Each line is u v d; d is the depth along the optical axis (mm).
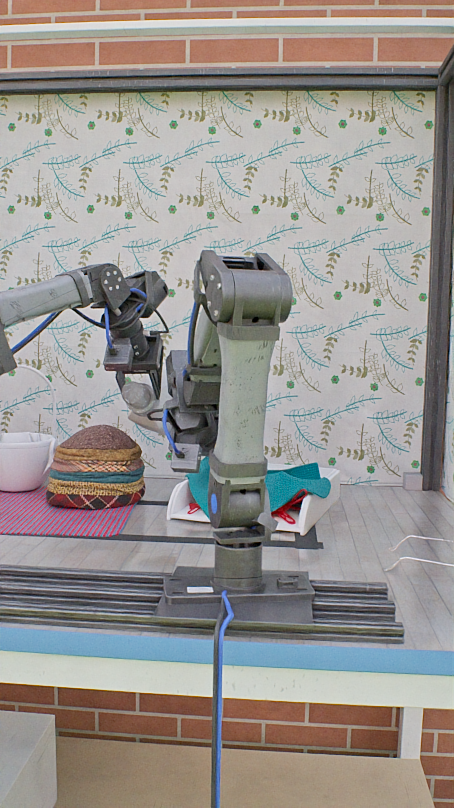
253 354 851
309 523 1314
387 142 1632
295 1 1642
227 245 1685
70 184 1705
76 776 1621
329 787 1599
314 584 973
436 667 817
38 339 1746
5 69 1720
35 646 856
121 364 1216
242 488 891
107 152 1685
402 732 1709
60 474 1425
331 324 1686
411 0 1618
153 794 1563
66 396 1759
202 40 1671
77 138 1692
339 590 971
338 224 1660
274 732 1833
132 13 1679
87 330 1731
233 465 877
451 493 1565
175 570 1000
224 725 1843
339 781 1621
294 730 1827
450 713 1785
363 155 1643
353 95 1627
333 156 1644
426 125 1621
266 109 1648
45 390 1760
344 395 1705
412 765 1685
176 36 1675
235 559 886
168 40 1678
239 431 875
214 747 787
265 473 896
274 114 1649
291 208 1668
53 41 1703
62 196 1709
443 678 828
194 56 1676
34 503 1464
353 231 1663
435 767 1803
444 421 1673
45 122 1691
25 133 1698
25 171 1707
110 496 1431
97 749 1732
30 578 1007
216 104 1653
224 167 1666
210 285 867
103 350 1737
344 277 1675
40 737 1423
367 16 1631
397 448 1703
